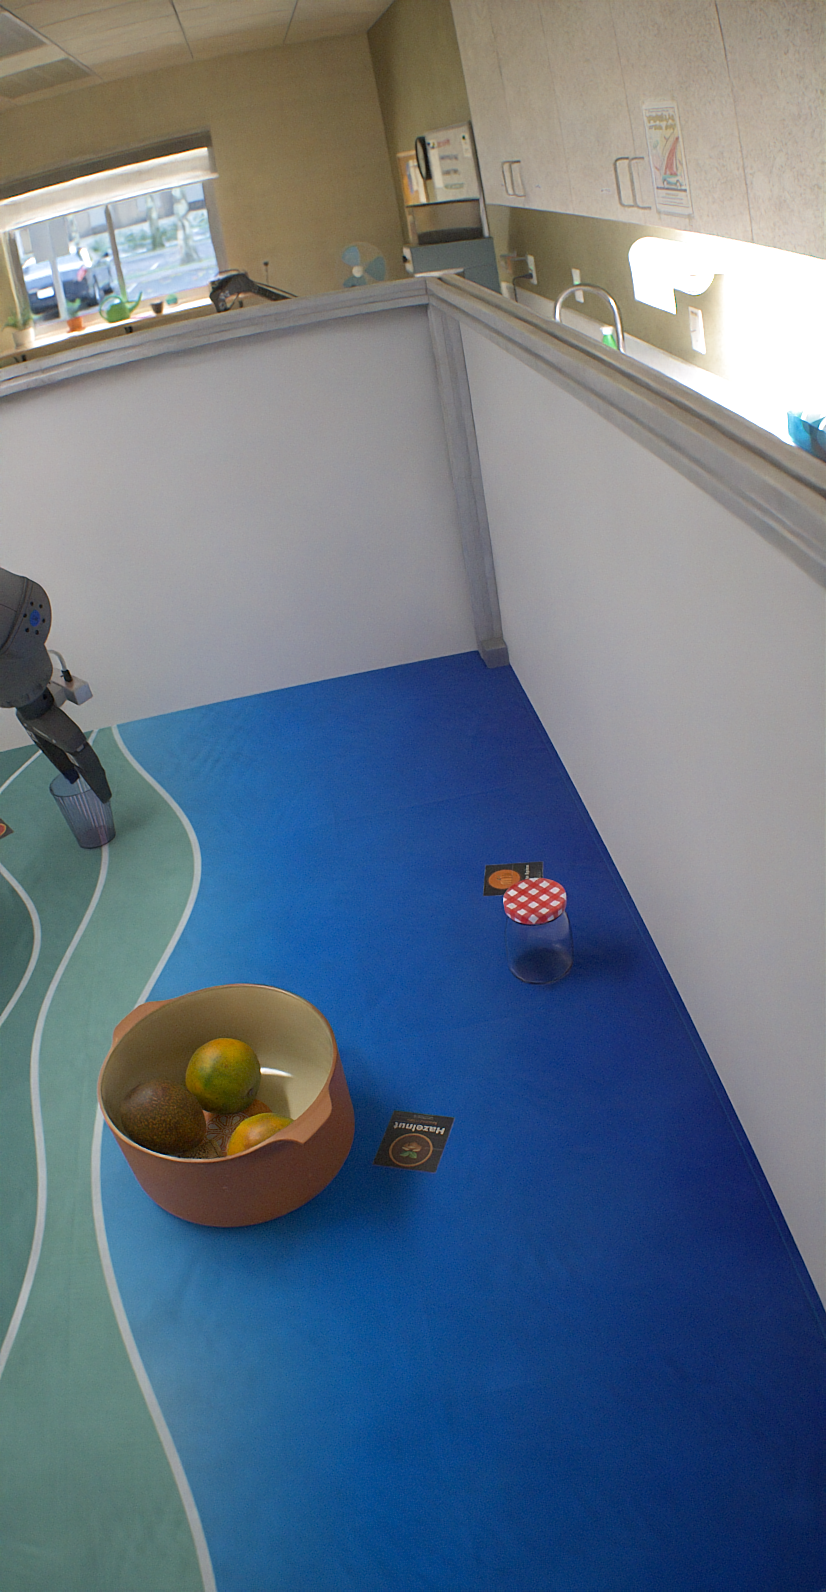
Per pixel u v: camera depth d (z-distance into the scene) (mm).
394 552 1834
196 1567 715
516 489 1493
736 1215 941
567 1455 771
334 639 1902
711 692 889
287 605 1857
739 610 782
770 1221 927
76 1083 1208
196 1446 817
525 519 1481
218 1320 928
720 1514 698
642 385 818
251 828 1588
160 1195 1001
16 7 3124
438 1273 945
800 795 743
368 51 6225
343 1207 1023
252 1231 1011
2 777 1837
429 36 4388
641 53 1553
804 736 714
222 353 1613
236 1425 833
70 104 6126
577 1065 1131
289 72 6249
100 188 6496
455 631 1926
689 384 2653
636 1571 670
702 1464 740
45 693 1459
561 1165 1027
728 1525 687
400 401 1696
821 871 730
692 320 2532
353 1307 926
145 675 1886
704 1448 752
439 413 1715
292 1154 975
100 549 1754
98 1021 1292
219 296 3521
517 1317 893
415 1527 734
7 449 1637
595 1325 873
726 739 877
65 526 1723
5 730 1899
